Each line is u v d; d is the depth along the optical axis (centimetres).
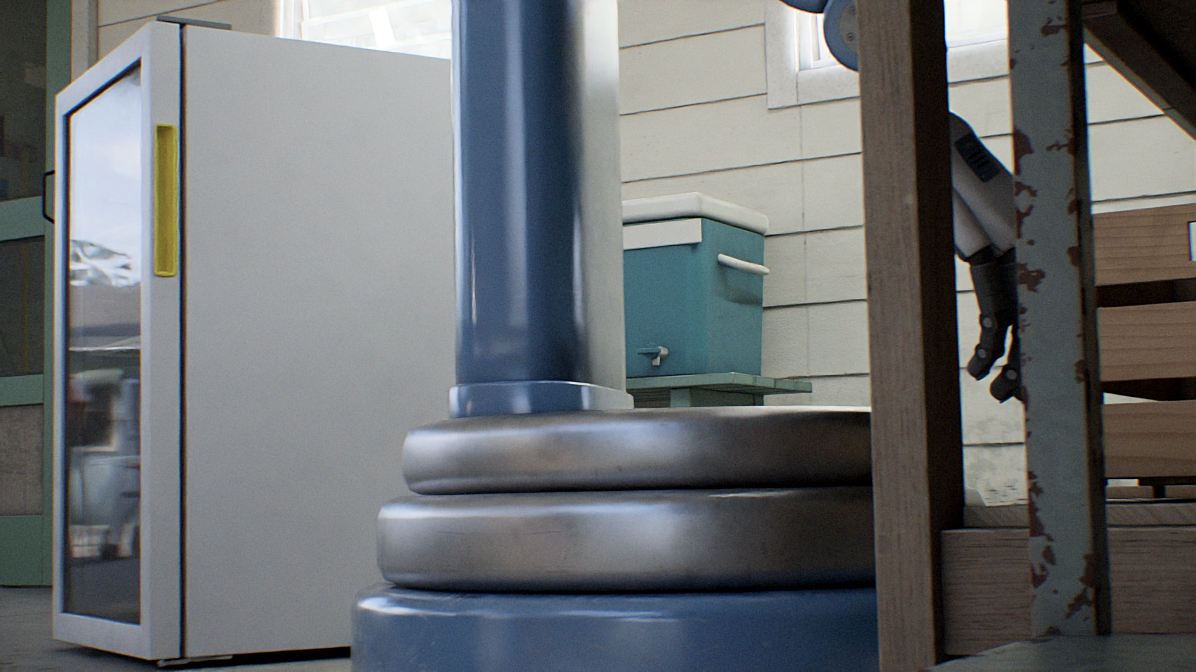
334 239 240.2
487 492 146.3
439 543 144.0
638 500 135.8
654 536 134.9
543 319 154.7
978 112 343.1
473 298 155.8
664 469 137.9
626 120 384.2
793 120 363.5
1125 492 121.6
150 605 222.1
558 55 158.3
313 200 239.1
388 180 245.4
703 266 327.9
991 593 116.4
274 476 232.5
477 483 145.4
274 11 436.9
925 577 116.7
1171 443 120.0
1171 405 120.2
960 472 123.5
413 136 248.1
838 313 355.6
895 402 118.6
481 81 157.2
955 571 117.7
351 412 239.3
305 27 436.1
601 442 138.9
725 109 372.0
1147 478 123.9
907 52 119.9
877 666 134.6
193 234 229.5
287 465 233.6
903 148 119.6
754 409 139.9
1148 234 121.8
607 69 171.1
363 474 239.4
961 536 117.7
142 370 227.6
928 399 118.4
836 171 358.0
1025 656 73.5
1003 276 135.7
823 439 140.2
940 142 124.3
